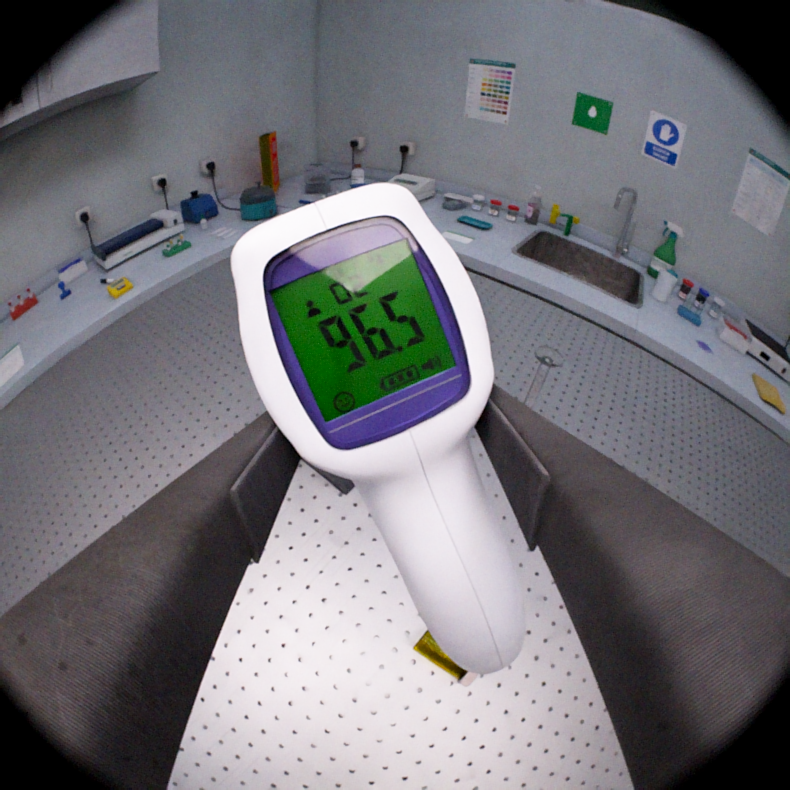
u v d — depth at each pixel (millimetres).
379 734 270
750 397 671
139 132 953
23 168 611
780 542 378
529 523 53
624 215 1126
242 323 65
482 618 82
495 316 792
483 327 73
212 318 751
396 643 346
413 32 1041
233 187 1519
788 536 382
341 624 359
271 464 65
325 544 427
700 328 888
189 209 1197
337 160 1772
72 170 806
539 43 833
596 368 688
